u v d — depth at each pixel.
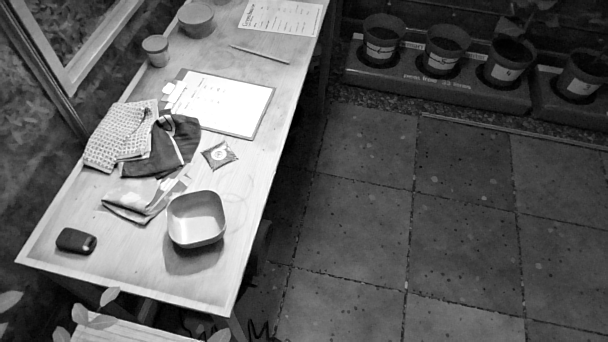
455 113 1.959
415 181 1.726
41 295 1.108
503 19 1.728
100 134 0.783
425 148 1.828
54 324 1.274
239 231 0.704
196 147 0.805
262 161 0.791
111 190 0.727
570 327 1.388
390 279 1.476
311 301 1.423
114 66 1.243
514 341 1.357
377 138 1.855
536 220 1.628
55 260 0.665
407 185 1.712
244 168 0.781
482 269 1.504
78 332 0.601
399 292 1.448
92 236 0.676
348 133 1.868
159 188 0.741
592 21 1.697
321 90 1.772
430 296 1.442
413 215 1.630
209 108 0.863
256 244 1.280
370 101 1.991
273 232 1.573
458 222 1.616
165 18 1.516
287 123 0.848
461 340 1.357
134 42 1.383
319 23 1.048
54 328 1.233
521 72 1.840
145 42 0.907
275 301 1.420
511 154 1.822
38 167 1.055
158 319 1.374
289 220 1.604
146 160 0.765
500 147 1.842
